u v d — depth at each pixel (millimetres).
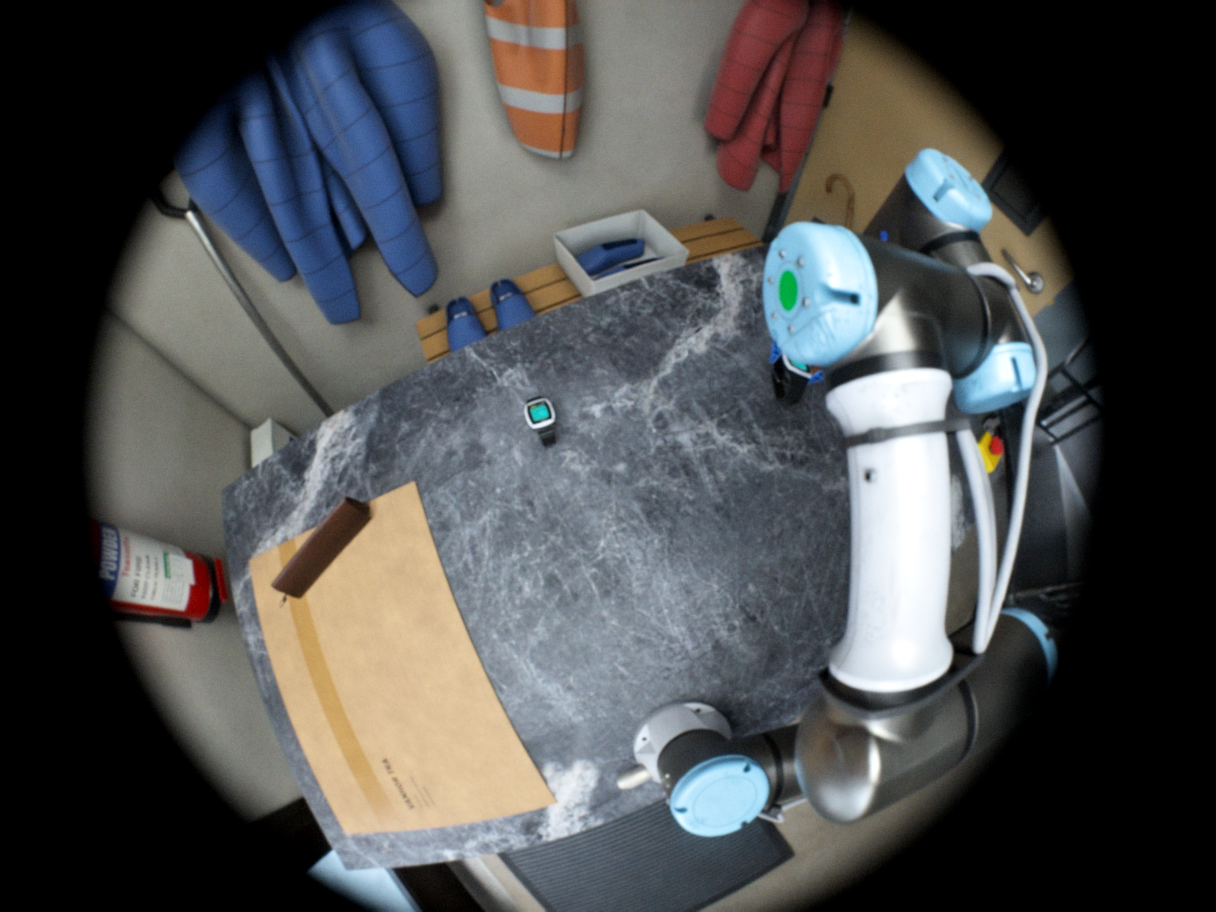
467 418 604
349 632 462
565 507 548
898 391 113
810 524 531
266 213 474
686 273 732
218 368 767
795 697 428
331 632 460
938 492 107
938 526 105
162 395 566
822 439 586
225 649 518
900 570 110
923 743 84
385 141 484
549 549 525
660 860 769
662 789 382
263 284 696
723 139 871
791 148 903
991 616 98
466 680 446
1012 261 519
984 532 103
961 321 113
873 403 122
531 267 1198
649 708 436
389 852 305
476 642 472
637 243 1116
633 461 574
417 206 728
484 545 526
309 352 976
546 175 911
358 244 687
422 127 543
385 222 641
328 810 324
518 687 448
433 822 342
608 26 531
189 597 395
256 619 456
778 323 155
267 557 499
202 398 759
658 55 643
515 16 423
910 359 109
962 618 1052
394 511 540
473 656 460
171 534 495
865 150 827
